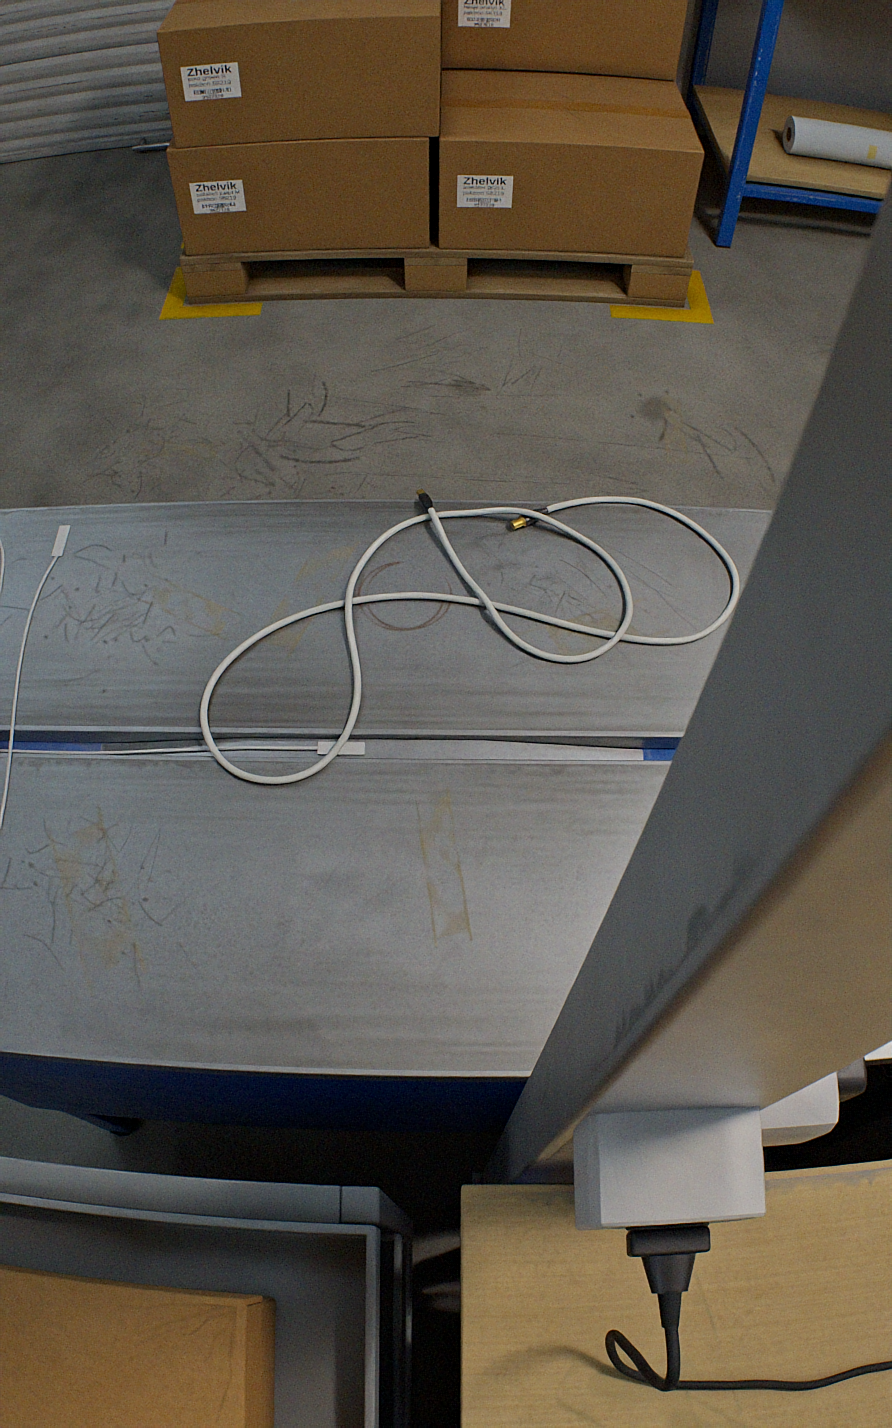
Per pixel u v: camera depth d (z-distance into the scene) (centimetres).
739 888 17.3
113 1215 56.1
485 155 197.7
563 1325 52.7
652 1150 36.4
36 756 86.0
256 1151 139.9
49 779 84.9
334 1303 56.6
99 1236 57.9
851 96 263.4
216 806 84.1
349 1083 82.6
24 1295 44.4
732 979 19.8
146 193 259.5
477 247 219.8
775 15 186.1
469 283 232.5
